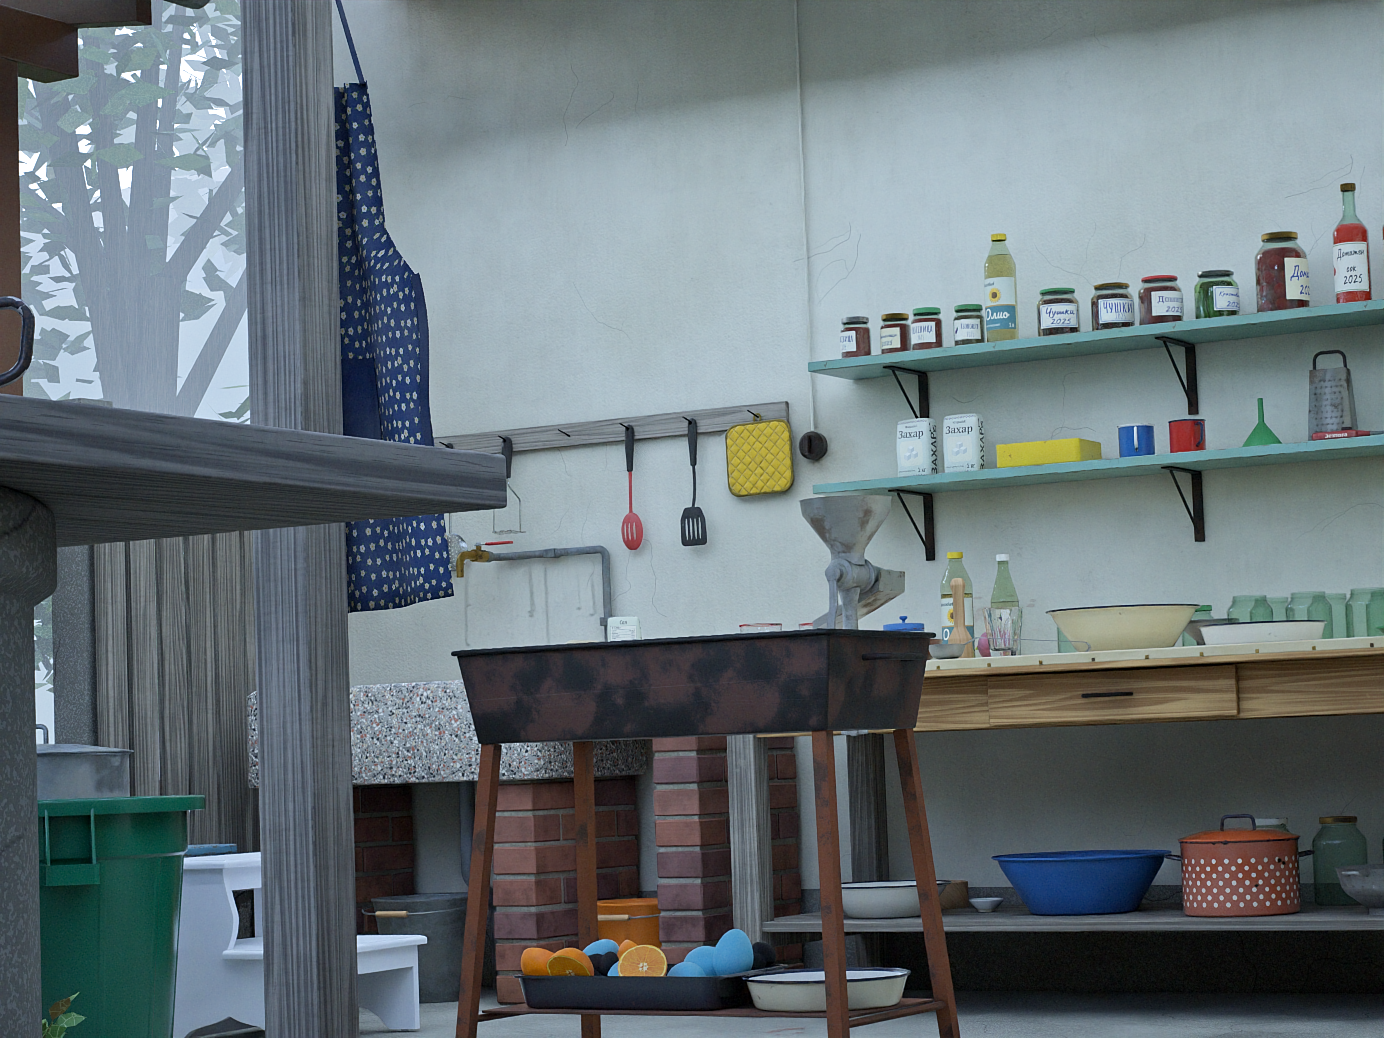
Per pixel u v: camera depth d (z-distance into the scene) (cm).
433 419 813.3
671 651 420.5
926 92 742.4
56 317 1457.3
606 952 442.4
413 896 770.7
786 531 756.0
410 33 824.0
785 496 756.7
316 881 429.1
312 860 429.2
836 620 671.7
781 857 738.3
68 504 185.0
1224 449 673.4
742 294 766.1
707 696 418.3
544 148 799.4
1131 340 692.7
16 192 756.9
